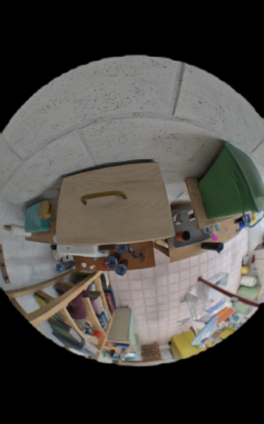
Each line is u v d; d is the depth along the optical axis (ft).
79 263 2.371
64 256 2.349
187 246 2.199
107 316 2.228
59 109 0.194
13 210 0.894
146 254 2.495
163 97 0.262
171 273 4.428
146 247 2.547
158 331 2.914
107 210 0.684
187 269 4.450
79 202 0.701
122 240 0.630
